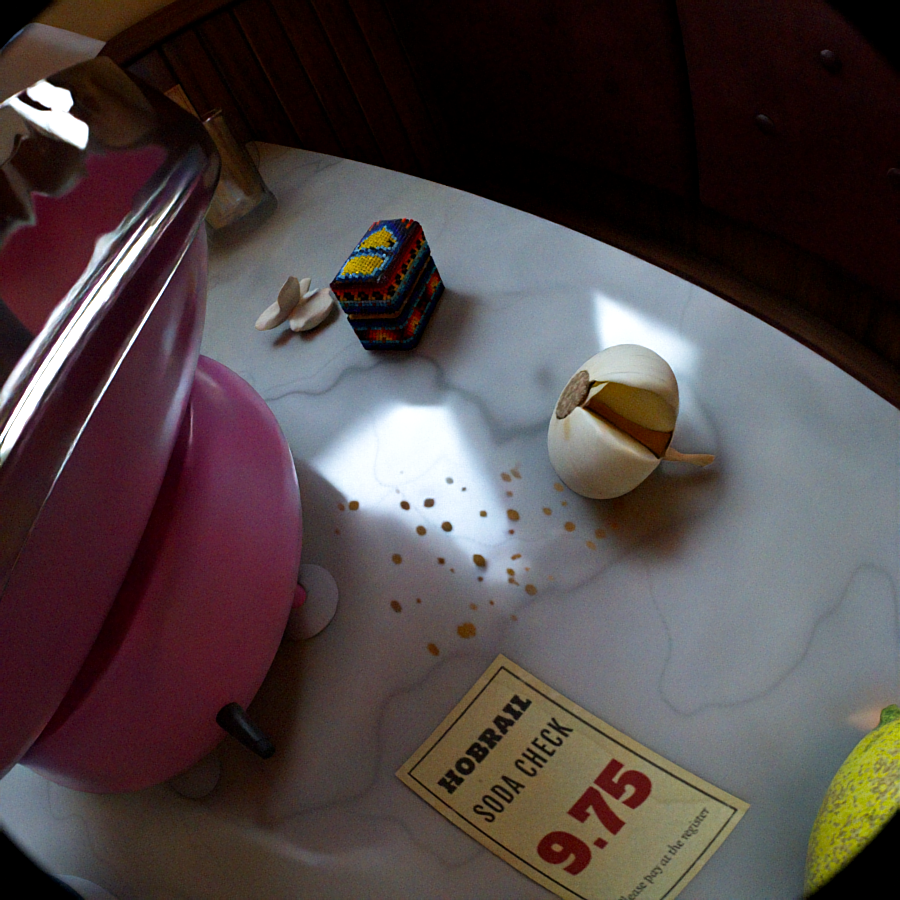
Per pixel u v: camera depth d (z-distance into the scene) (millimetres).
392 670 189
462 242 336
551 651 176
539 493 214
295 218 448
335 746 176
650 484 201
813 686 133
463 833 144
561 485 213
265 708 192
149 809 171
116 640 117
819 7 230
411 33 768
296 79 720
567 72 563
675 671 156
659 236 751
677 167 552
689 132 504
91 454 74
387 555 219
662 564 181
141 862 153
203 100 653
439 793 154
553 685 168
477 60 670
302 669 199
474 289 302
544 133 701
